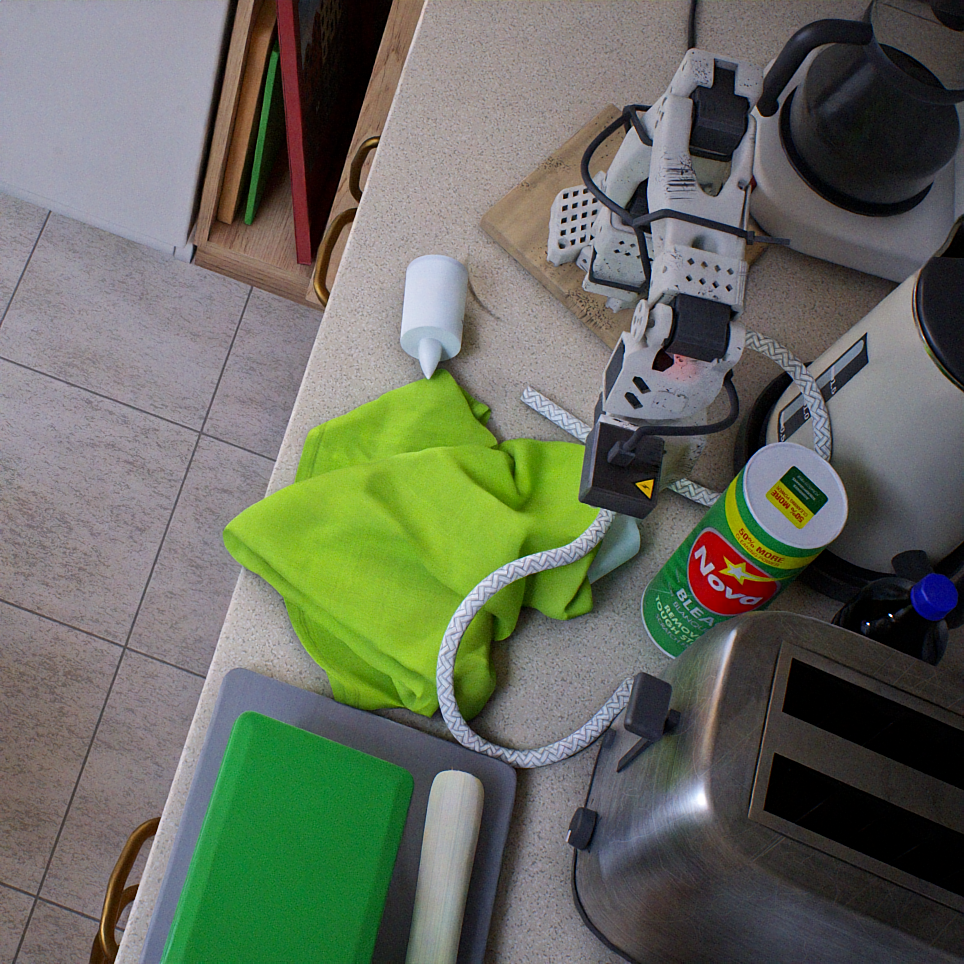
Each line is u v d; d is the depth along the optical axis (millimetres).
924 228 1278
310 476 1140
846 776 887
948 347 997
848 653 923
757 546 984
